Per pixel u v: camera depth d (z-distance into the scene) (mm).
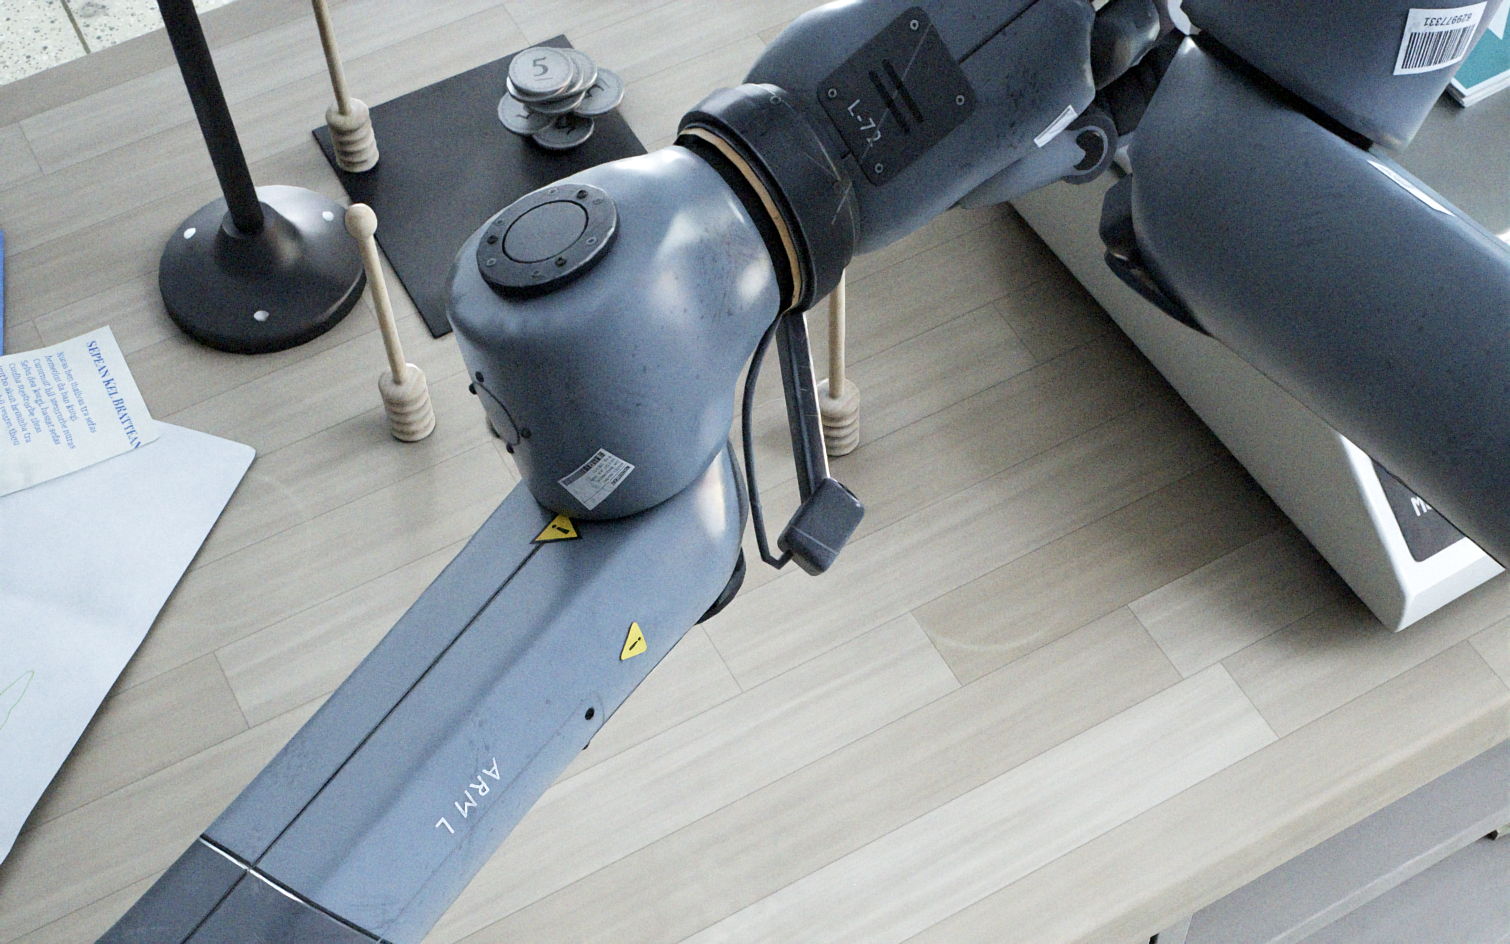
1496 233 748
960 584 793
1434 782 981
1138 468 822
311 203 883
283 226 855
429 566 798
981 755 754
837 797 745
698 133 564
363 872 537
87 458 823
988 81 573
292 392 843
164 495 813
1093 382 846
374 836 539
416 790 545
